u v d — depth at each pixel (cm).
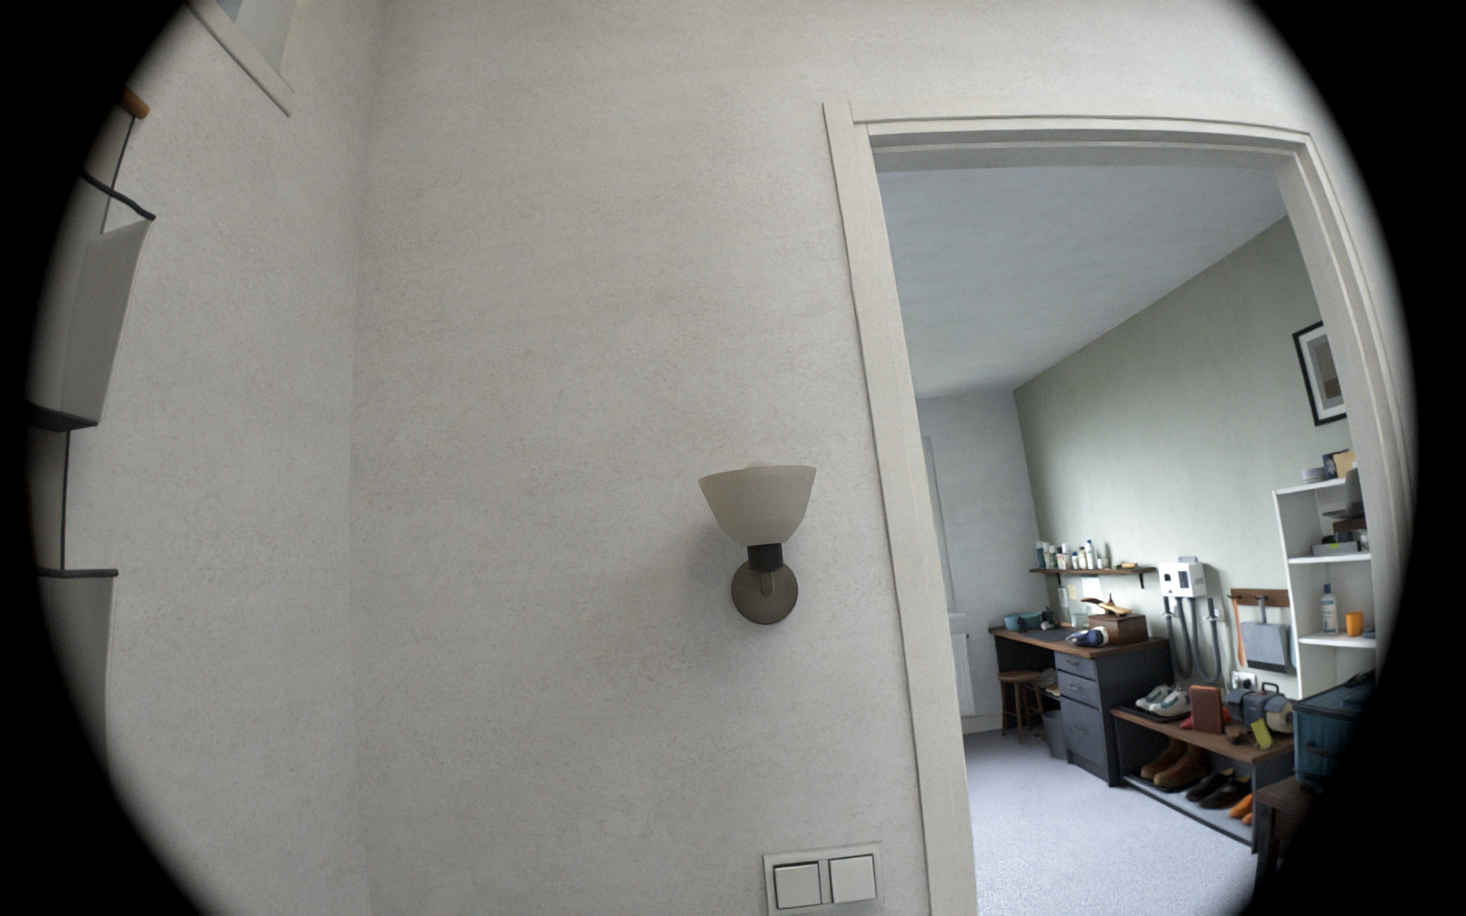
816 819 75.5
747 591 79.2
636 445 84.8
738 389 86.1
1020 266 258.1
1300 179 96.0
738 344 87.3
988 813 299.7
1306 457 222.6
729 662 79.3
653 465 84.2
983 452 477.7
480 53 97.8
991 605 455.9
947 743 76.6
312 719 69.7
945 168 103.1
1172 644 309.3
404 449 85.2
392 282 90.0
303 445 74.6
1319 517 215.4
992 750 394.0
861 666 78.9
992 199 203.4
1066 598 429.4
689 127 94.1
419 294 89.5
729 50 96.9
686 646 79.7
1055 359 407.3
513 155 93.7
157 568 50.1
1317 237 94.9
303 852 63.1
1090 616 348.6
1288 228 217.2
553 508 83.3
